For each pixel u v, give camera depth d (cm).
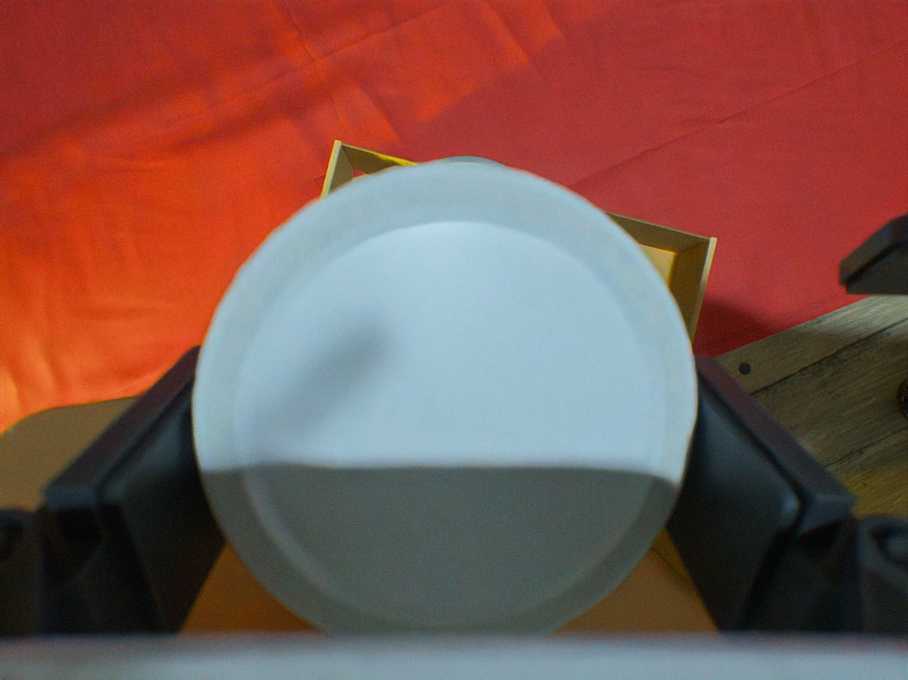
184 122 35.1
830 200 36.8
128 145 35.0
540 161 36.0
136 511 6.0
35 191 34.8
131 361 34.7
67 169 34.8
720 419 7.5
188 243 35.1
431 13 35.9
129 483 5.9
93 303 34.8
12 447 11.8
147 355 34.7
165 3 35.3
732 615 7.1
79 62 35.0
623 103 36.3
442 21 35.9
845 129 36.9
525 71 36.1
